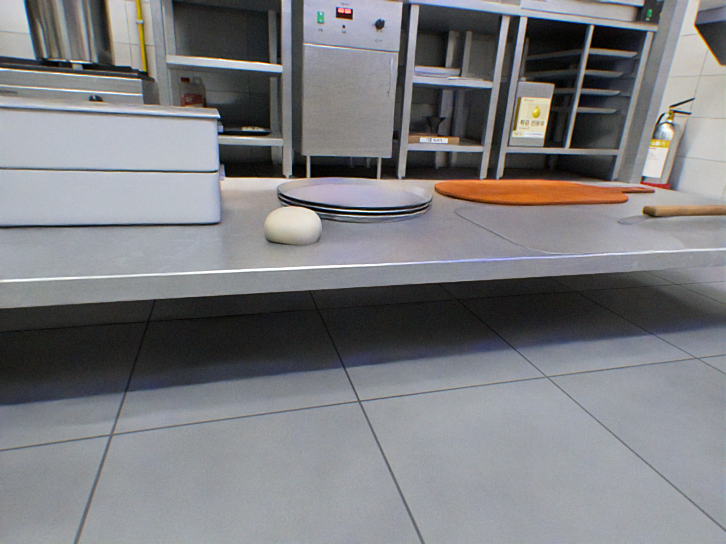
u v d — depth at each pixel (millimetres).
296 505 462
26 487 467
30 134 580
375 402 627
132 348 725
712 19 1977
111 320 809
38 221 615
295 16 2217
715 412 653
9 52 2328
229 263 528
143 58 2467
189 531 429
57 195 611
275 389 643
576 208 960
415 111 3003
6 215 602
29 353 697
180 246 577
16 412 572
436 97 3011
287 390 642
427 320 878
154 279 488
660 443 583
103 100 1977
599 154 2745
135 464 502
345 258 569
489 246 655
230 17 2538
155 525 433
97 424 558
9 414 568
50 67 1900
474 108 2929
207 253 557
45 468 491
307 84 2107
